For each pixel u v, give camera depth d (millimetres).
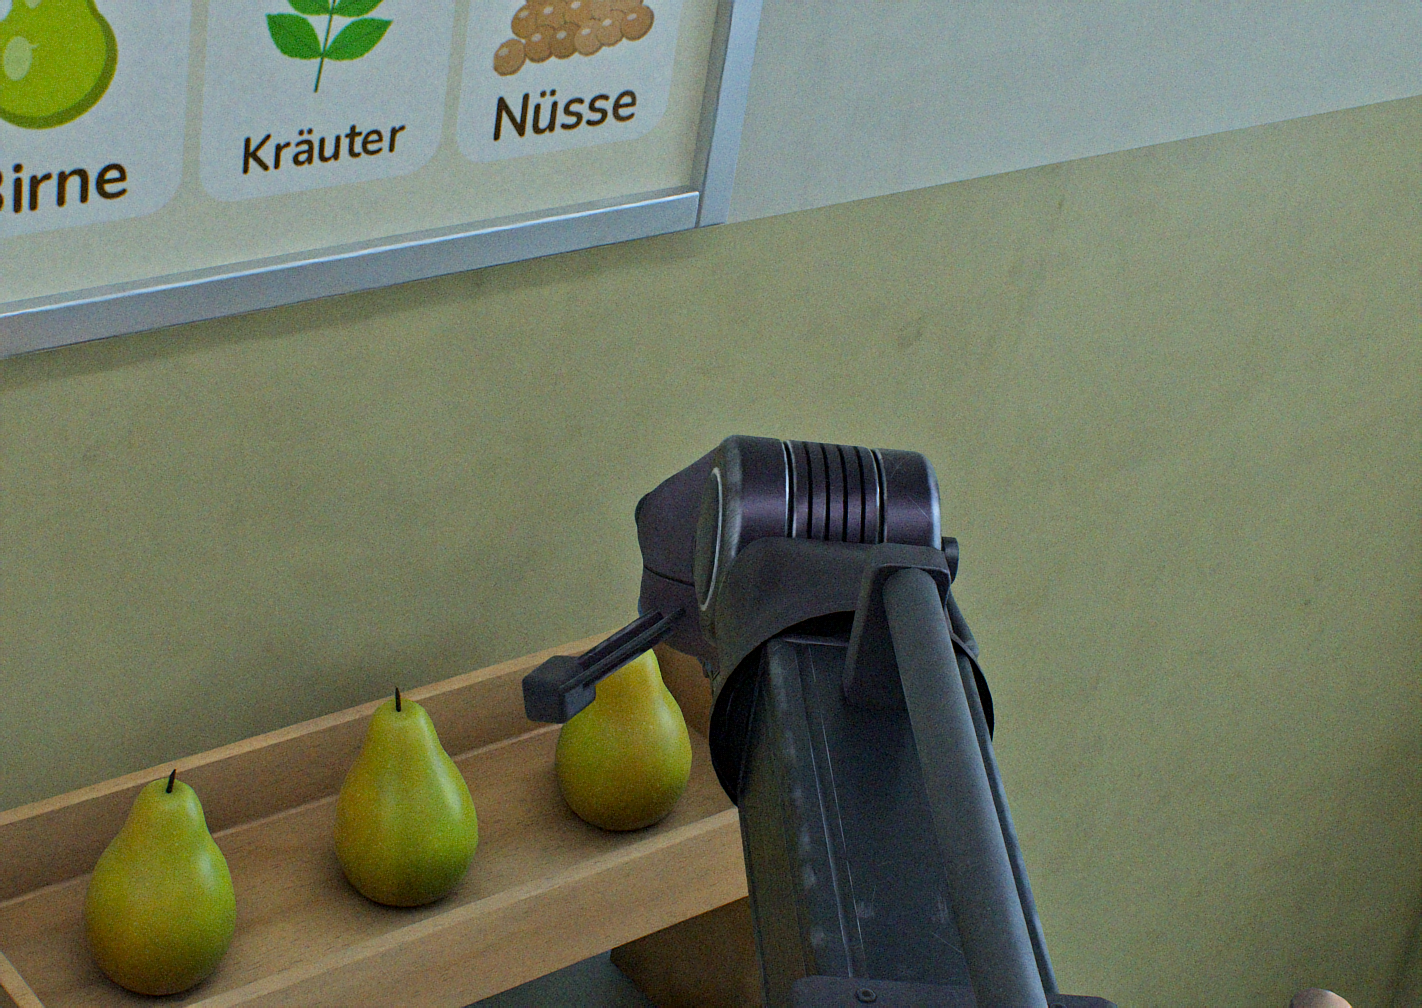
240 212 1092
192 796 1046
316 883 1152
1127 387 1570
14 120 1004
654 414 1316
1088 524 1612
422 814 1117
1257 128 1531
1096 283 1501
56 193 1031
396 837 1116
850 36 1278
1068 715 1702
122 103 1031
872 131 1321
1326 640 1878
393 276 1148
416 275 1156
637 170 1226
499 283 1207
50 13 993
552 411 1268
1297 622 1838
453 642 1300
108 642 1159
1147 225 1506
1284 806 1958
